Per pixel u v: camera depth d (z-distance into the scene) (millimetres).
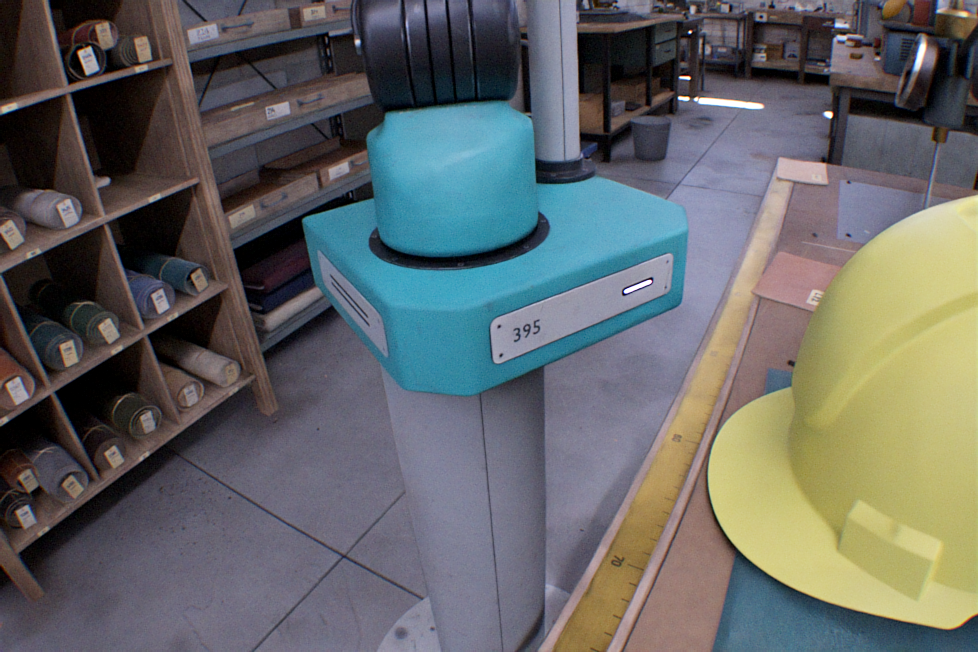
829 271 513
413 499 664
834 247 560
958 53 472
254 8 2055
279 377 1972
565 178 628
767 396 364
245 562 1308
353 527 1393
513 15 401
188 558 1319
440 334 432
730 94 5774
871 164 1756
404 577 1258
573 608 259
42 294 1476
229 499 1491
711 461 326
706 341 437
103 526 1409
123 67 1231
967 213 222
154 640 1117
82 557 1315
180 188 1378
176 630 1142
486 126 452
